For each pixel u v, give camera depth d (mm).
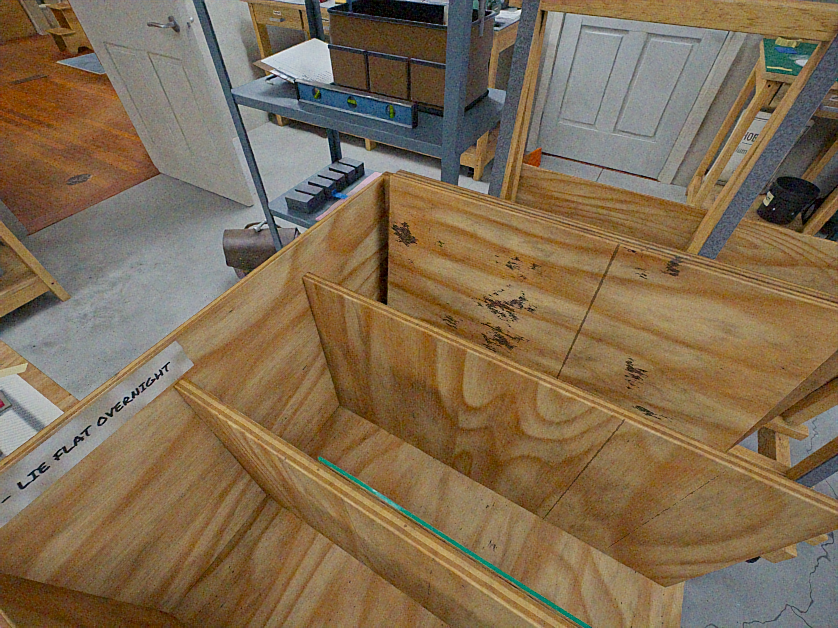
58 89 3939
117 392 292
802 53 1845
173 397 339
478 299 499
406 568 330
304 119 1109
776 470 1119
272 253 1876
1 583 255
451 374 402
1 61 4570
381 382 499
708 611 1097
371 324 418
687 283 364
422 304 554
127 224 2353
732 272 351
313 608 455
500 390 376
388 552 323
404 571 346
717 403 414
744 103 2259
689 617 1087
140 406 313
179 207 2482
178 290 1967
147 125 2481
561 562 487
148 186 2656
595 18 2350
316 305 454
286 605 457
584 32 2427
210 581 472
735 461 291
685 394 427
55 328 1792
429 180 457
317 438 596
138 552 372
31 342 1736
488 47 1058
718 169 2000
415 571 316
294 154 2991
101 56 2240
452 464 555
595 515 440
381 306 398
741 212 786
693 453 299
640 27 2274
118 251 2177
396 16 1170
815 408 1132
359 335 448
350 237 484
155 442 341
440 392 438
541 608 231
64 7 4540
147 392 314
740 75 2193
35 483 265
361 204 478
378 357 459
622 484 374
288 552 493
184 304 1900
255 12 2756
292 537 505
